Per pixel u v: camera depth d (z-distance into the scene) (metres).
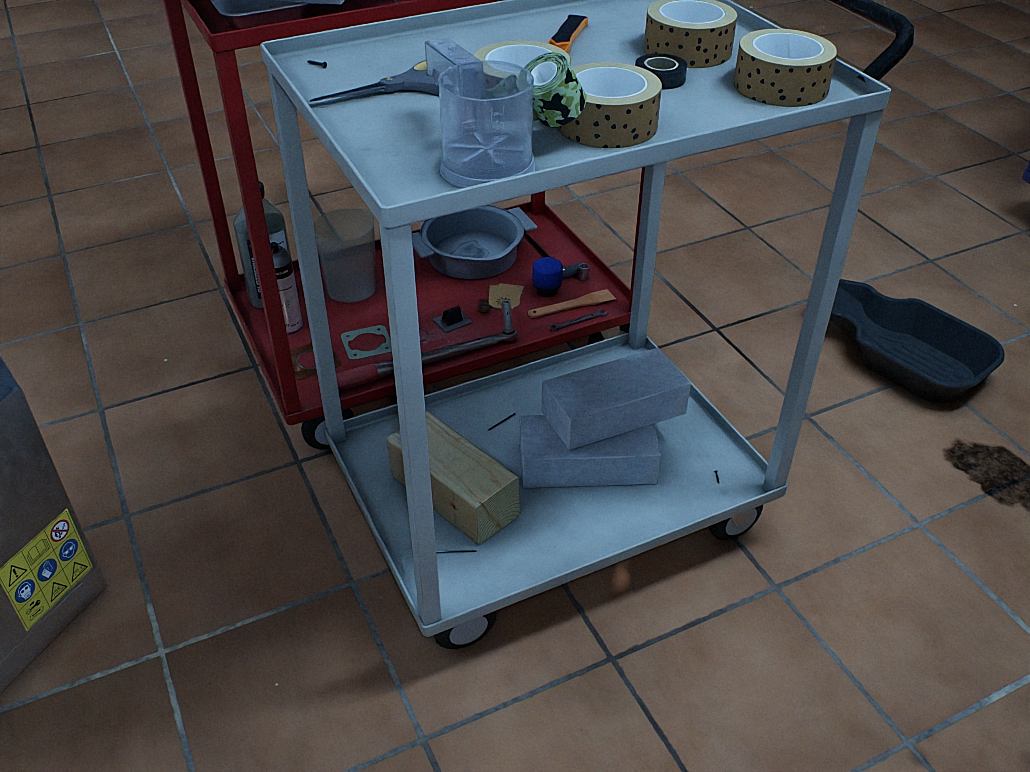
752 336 2.070
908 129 2.807
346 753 1.356
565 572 1.413
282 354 1.586
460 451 1.502
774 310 2.143
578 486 1.570
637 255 1.719
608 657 1.477
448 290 1.978
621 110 1.019
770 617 1.529
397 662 1.468
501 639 1.499
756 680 1.444
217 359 2.009
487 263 1.978
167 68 3.125
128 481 1.748
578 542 1.482
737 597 1.559
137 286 2.206
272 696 1.423
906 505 1.707
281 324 1.551
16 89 3.012
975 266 2.274
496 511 1.464
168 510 1.696
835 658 1.474
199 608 1.540
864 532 1.661
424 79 1.148
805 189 2.541
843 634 1.505
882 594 1.563
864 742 1.368
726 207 2.470
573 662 1.468
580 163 0.981
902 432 1.848
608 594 1.563
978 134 2.791
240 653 1.478
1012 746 1.362
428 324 1.892
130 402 1.911
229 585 1.575
